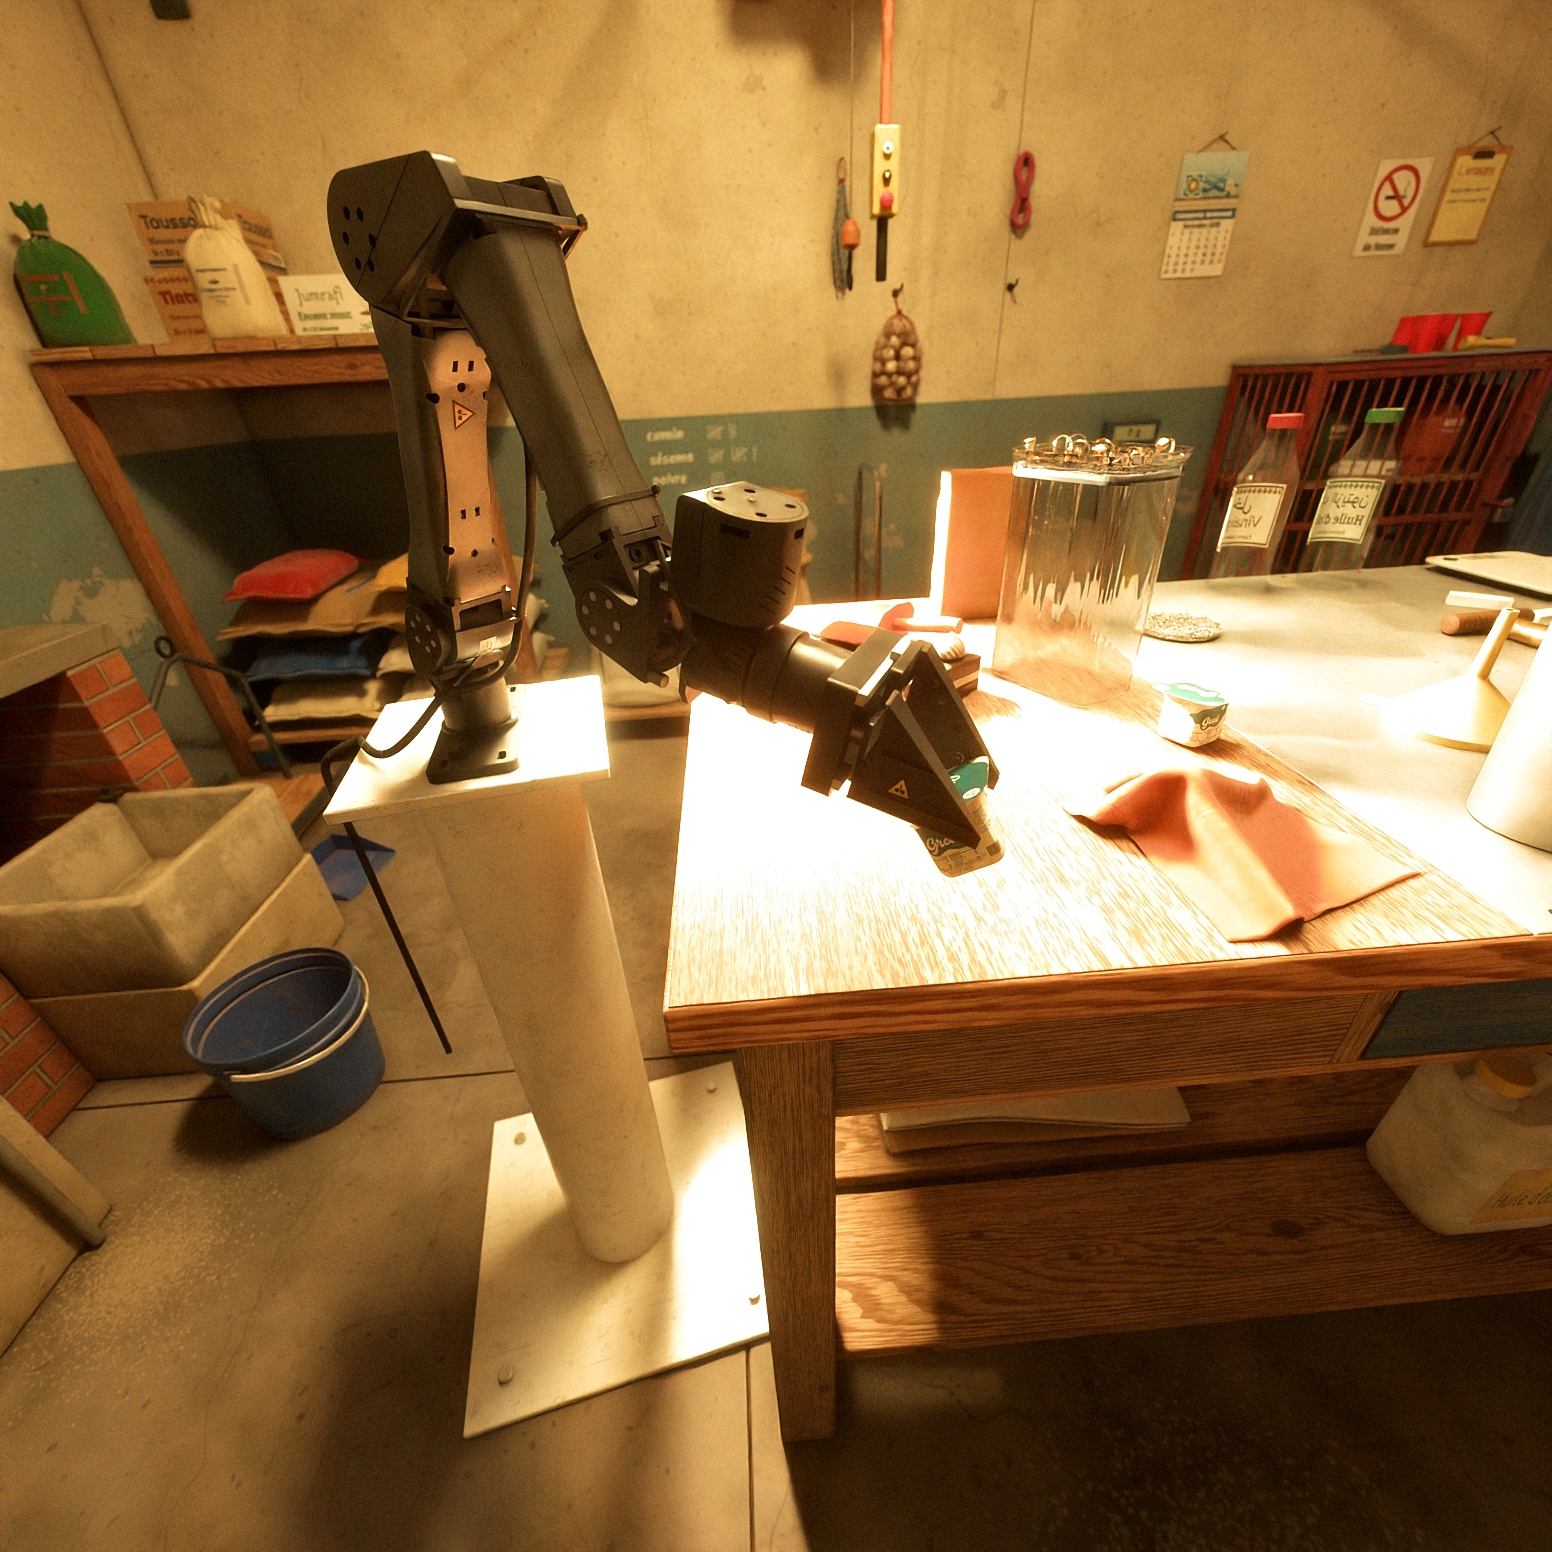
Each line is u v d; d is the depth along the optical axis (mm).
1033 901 474
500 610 586
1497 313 2729
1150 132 2376
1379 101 2375
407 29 2132
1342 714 694
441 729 646
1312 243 2570
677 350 2607
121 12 2075
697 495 367
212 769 2345
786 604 391
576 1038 785
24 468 1796
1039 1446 846
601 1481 838
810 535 2983
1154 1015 498
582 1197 944
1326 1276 799
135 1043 1326
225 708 2349
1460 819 532
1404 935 430
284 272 2369
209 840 1331
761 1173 550
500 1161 1179
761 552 361
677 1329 958
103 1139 1264
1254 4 2231
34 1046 1258
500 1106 1284
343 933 1722
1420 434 2621
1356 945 425
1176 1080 540
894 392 2620
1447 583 1053
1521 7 2278
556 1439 873
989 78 2278
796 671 394
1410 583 1062
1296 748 639
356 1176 1181
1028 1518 794
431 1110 1283
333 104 2206
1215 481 2926
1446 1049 543
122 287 2137
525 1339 956
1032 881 492
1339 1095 991
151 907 1192
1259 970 421
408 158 349
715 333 2588
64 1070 1308
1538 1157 739
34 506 1814
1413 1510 786
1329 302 2671
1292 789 579
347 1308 1010
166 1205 1153
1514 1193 775
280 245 2374
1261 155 2428
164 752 1583
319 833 2127
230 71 2153
